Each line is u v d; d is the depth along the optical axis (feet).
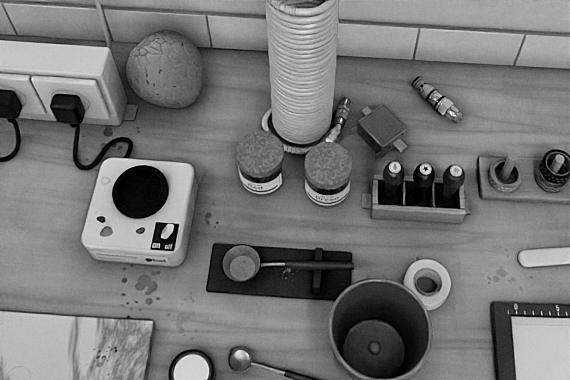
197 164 3.097
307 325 2.673
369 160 3.139
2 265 2.767
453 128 3.257
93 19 3.377
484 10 3.226
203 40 3.457
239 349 2.589
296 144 3.179
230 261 2.790
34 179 3.017
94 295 2.711
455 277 2.811
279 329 2.659
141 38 3.471
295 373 2.525
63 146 3.127
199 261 2.819
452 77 3.440
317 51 2.610
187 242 2.825
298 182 3.060
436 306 2.707
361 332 2.637
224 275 2.767
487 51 3.411
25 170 3.042
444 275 2.752
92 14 3.348
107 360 2.508
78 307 2.678
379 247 2.884
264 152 2.892
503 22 3.283
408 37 3.360
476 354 2.619
